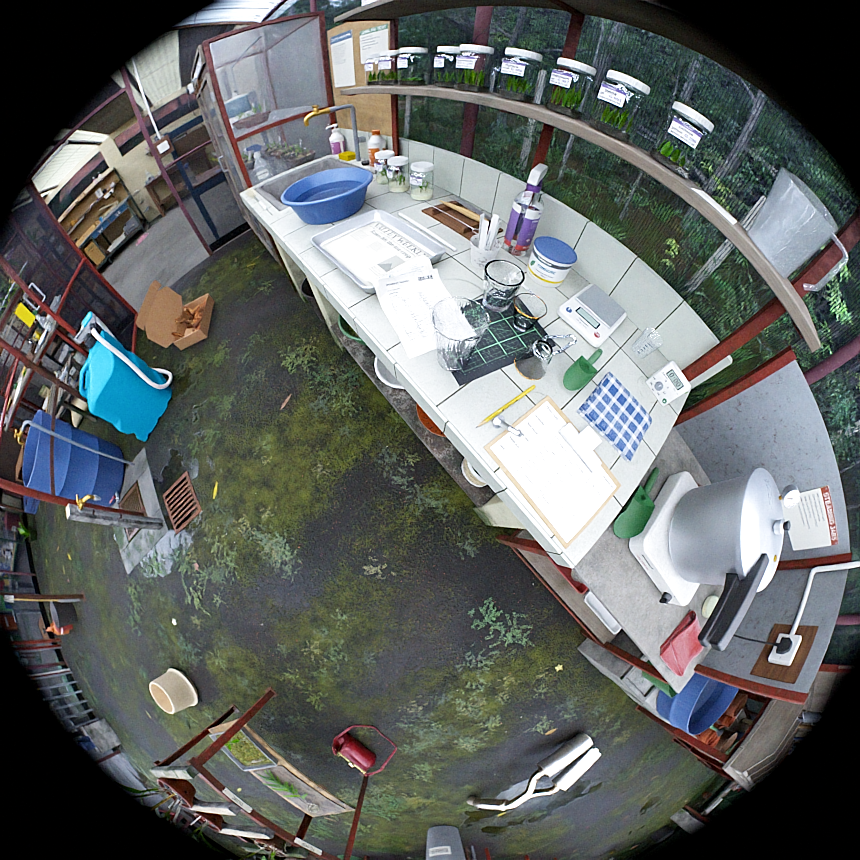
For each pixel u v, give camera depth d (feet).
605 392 1.657
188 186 3.819
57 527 2.668
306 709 2.731
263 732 2.349
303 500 3.974
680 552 1.399
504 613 3.562
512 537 3.315
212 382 4.557
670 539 1.529
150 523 3.202
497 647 3.366
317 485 4.068
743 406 1.385
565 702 2.948
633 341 1.875
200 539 3.565
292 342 4.913
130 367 3.119
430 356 1.693
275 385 4.592
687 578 1.362
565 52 0.499
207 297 4.960
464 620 3.511
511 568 3.803
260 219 2.440
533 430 1.555
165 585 3.131
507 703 2.989
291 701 2.754
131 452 3.898
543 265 1.801
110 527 3.241
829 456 0.645
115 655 2.014
